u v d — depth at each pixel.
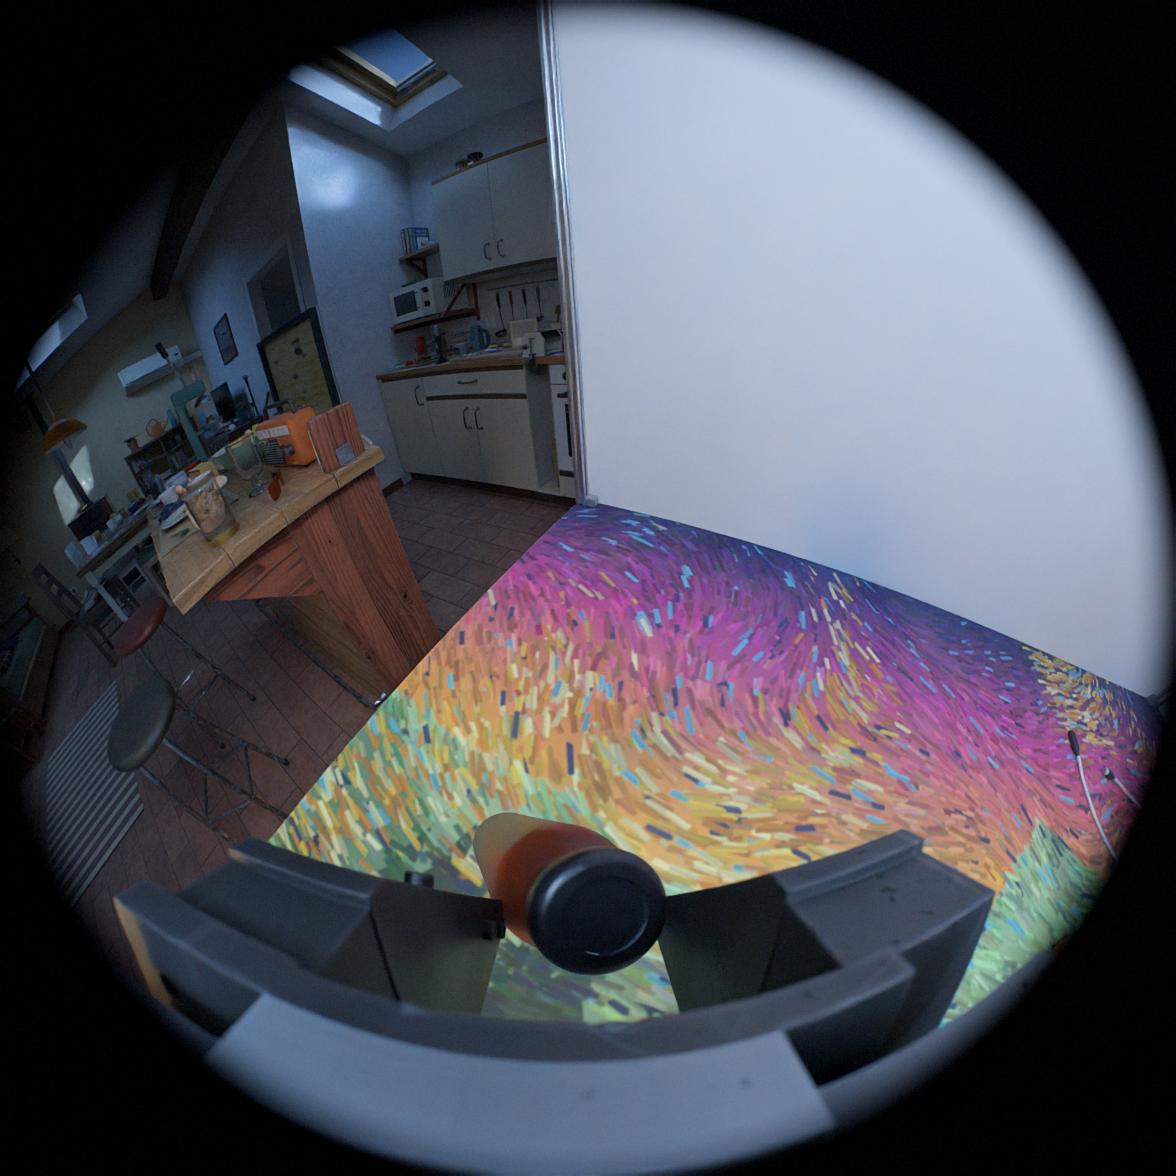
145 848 0.687
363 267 1.607
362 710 1.291
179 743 1.088
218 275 1.594
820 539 0.533
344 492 0.723
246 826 0.883
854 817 0.277
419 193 1.514
